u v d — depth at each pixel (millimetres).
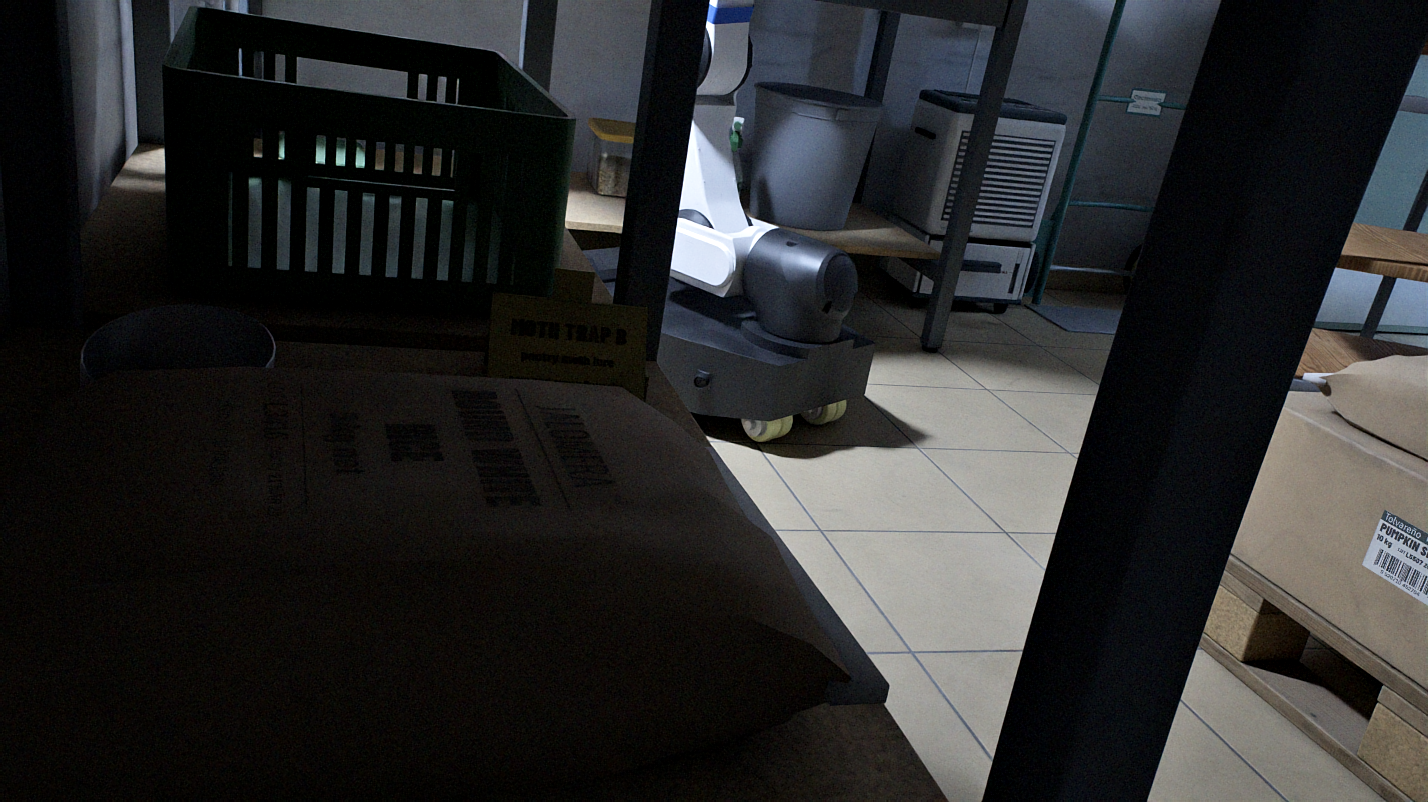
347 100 909
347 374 586
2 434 687
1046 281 3656
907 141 3237
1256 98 318
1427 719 1416
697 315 2254
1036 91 3410
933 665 1562
